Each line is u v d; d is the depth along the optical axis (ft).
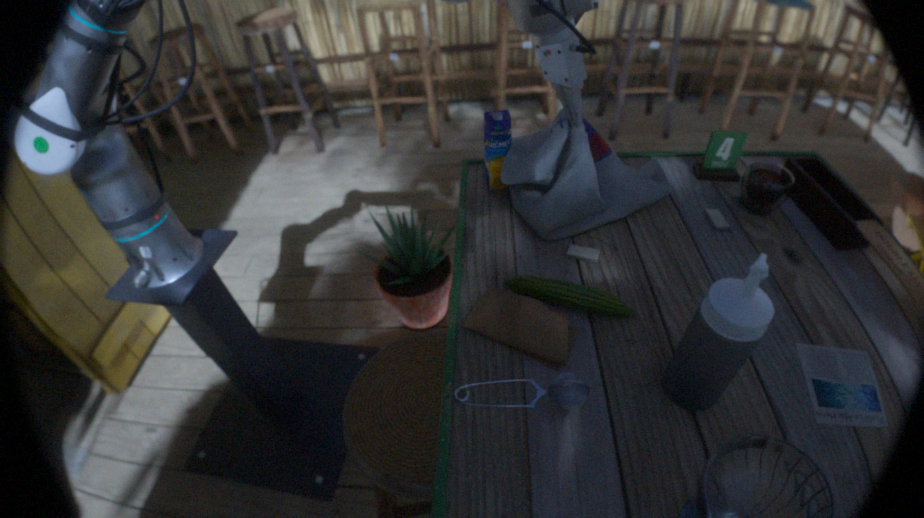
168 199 7.650
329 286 5.605
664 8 6.913
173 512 3.541
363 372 2.877
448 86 9.316
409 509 2.898
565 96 2.193
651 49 8.543
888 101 7.613
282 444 3.993
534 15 1.717
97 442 4.063
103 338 4.177
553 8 1.605
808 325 1.800
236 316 3.298
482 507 1.400
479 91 9.351
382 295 4.447
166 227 2.514
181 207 7.400
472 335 1.933
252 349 3.515
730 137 2.495
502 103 7.679
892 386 1.507
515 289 2.038
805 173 2.334
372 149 8.304
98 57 1.606
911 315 1.748
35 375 4.739
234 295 5.615
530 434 1.576
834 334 1.746
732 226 2.336
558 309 2.003
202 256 2.788
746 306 1.221
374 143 8.485
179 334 5.164
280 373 3.953
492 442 1.567
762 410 1.542
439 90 8.152
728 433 1.496
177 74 9.133
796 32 7.886
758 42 8.108
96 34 1.521
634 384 1.690
